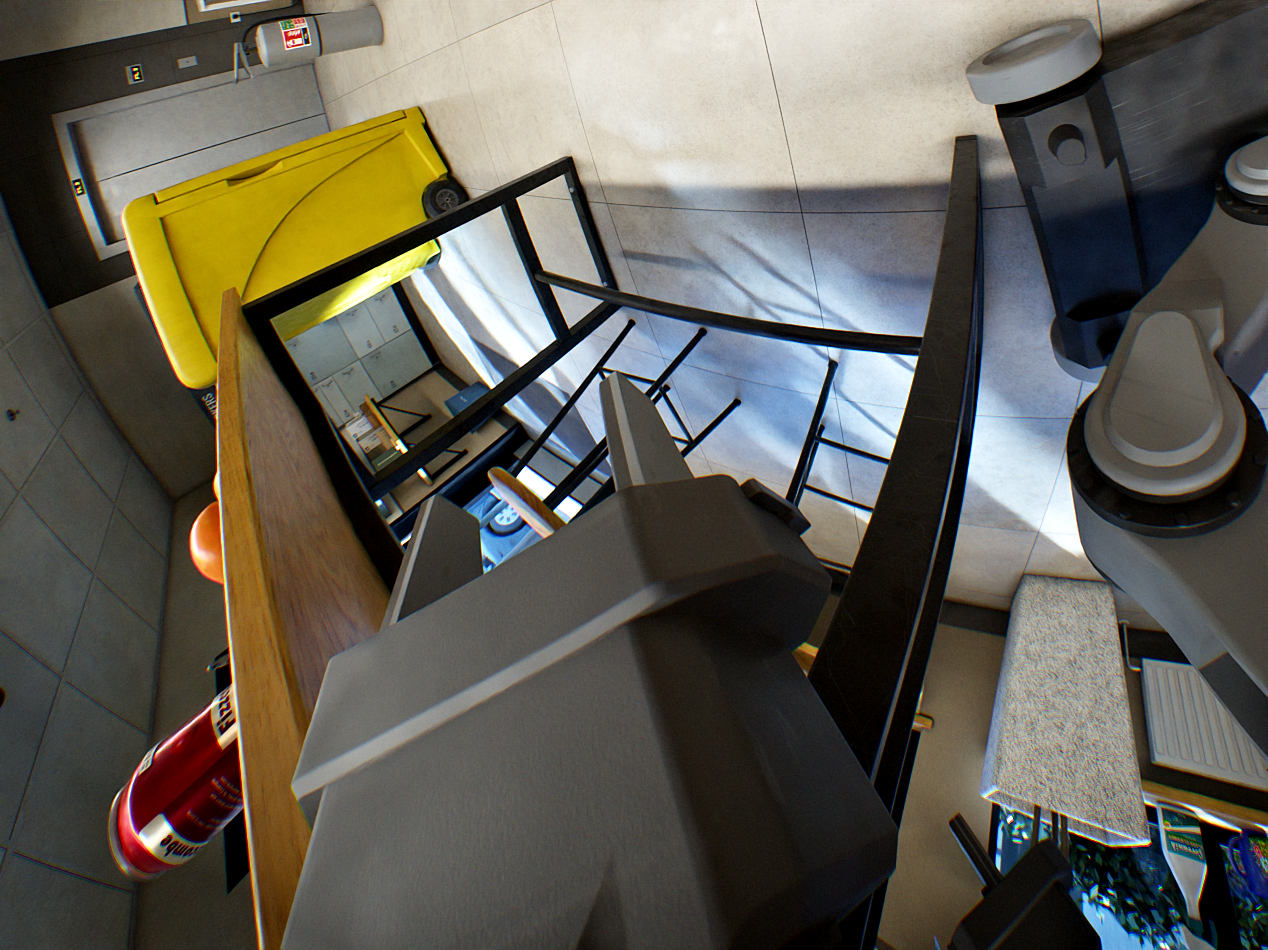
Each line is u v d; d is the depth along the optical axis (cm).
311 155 135.1
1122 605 61.4
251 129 259.7
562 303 155.6
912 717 19.7
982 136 70.5
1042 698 42.6
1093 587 64.5
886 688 8.6
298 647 8.4
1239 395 15.4
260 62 264.5
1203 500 11.9
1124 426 18.0
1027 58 49.0
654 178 112.0
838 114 83.5
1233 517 10.2
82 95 143.5
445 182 170.1
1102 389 22.3
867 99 80.0
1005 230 71.1
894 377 89.5
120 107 165.8
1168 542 11.7
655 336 130.3
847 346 63.9
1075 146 42.6
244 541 12.5
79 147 142.5
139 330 148.3
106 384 118.9
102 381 117.5
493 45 136.8
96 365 117.6
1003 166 69.4
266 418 30.5
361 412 209.2
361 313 269.4
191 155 214.2
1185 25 42.1
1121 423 18.3
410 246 83.1
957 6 68.3
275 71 276.9
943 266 39.9
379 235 140.9
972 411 57.3
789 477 118.3
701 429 133.9
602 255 130.5
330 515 28.3
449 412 257.0
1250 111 35.1
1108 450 17.7
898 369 88.5
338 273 68.4
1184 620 8.7
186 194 92.5
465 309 225.1
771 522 6.3
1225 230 29.1
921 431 22.7
